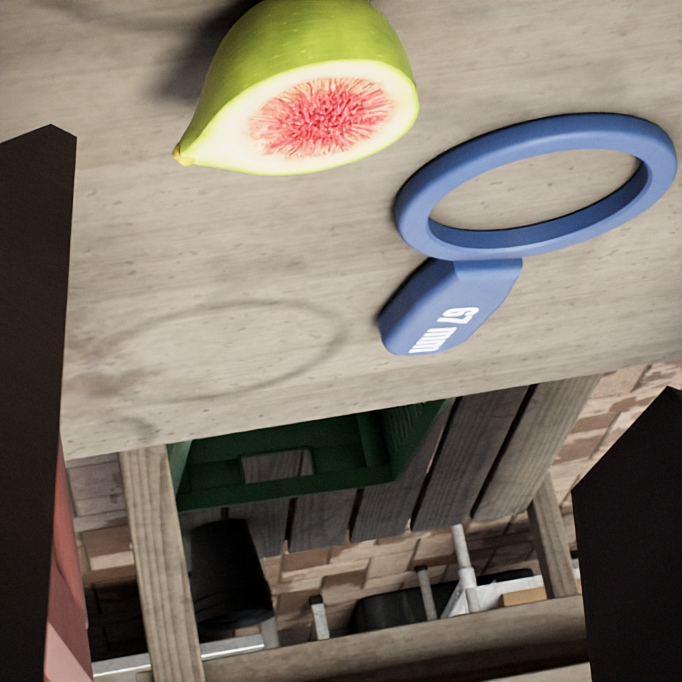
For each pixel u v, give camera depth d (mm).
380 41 416
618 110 531
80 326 604
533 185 568
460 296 604
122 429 708
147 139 492
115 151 495
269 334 644
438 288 600
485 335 687
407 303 617
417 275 610
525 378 744
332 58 409
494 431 2847
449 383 731
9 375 65
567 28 479
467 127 522
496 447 2931
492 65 490
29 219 81
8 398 63
